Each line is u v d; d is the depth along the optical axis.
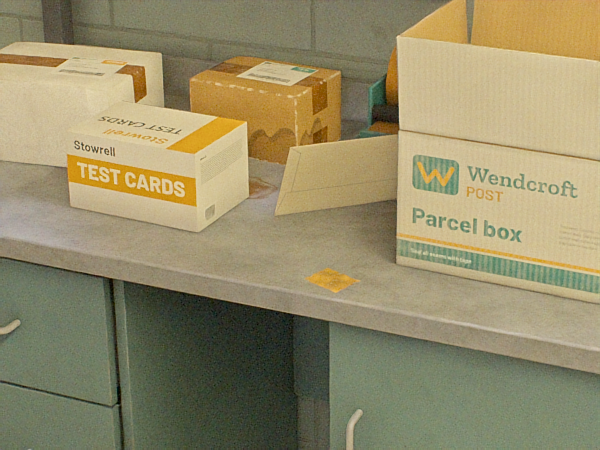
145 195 2.144
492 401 1.927
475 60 1.852
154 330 2.241
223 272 2.008
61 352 2.201
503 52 1.830
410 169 1.960
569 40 2.080
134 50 2.725
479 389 1.928
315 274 1.999
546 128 1.851
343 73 2.567
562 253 1.907
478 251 1.960
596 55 2.068
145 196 2.145
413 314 1.893
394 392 1.984
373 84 2.314
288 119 2.328
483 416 1.941
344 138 2.476
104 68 2.379
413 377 1.963
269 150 2.367
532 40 2.103
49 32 2.696
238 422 2.581
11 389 2.271
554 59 1.804
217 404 2.490
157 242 2.099
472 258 1.968
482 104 1.875
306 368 2.763
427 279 1.983
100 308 2.139
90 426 2.232
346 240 2.100
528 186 1.894
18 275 2.180
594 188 1.855
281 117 2.333
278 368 2.709
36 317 2.196
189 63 2.646
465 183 1.932
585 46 2.072
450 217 1.960
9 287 2.196
